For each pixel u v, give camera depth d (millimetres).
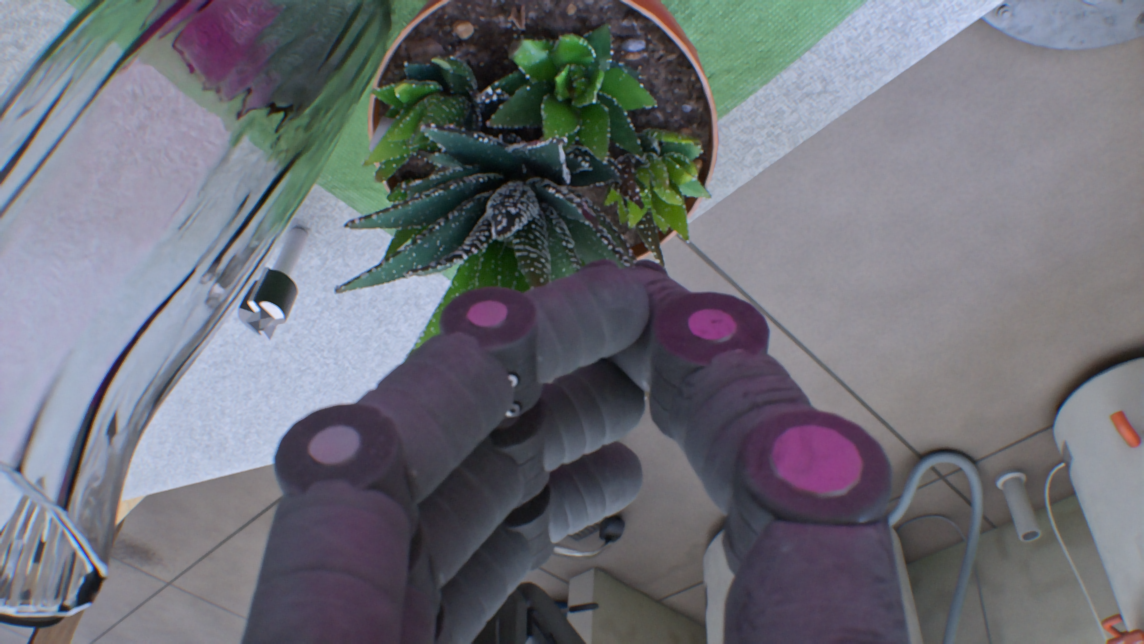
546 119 188
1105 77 1157
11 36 274
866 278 1462
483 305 134
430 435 118
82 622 2714
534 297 138
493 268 201
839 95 281
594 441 154
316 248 341
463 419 122
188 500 2093
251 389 407
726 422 129
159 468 462
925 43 266
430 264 181
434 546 130
